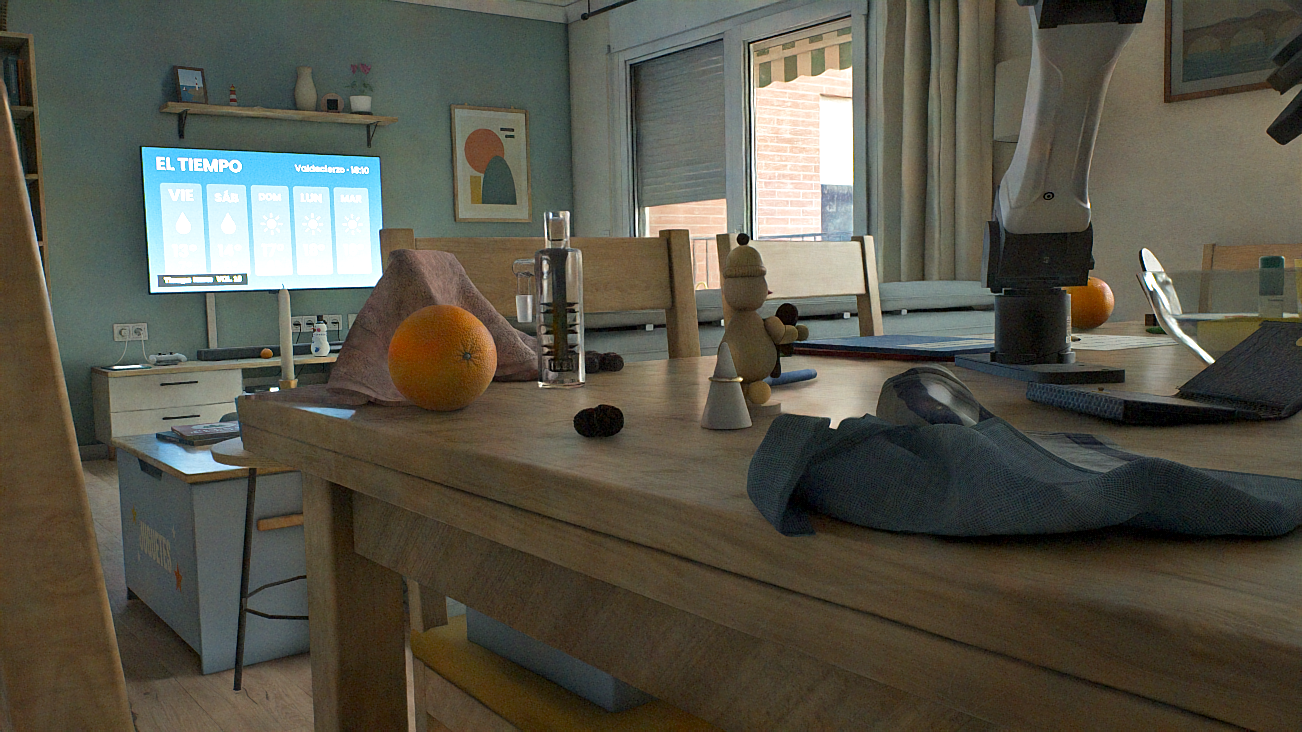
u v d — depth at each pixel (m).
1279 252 3.603
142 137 5.559
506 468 0.584
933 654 0.365
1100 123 4.160
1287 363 0.704
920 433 0.459
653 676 0.592
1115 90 4.103
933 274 4.521
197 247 5.648
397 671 0.954
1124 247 4.118
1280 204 3.670
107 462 5.415
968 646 0.354
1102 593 0.320
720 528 0.445
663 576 0.482
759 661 0.522
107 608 0.309
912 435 0.464
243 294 5.892
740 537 0.436
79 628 0.304
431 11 6.436
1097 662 0.315
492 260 1.260
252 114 5.763
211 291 5.701
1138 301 4.089
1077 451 0.541
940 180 4.438
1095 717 0.319
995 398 0.794
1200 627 0.291
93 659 0.307
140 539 2.833
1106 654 0.312
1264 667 0.277
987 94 4.448
